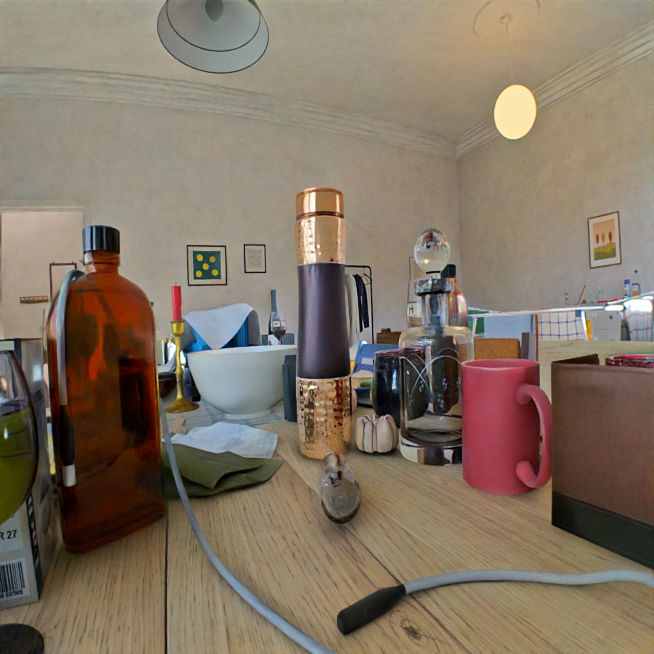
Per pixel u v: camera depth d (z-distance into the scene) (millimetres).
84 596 218
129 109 3976
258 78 4181
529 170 4854
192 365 660
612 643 158
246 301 4611
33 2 2619
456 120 5321
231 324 960
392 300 5579
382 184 5496
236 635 192
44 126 3581
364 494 359
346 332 479
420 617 198
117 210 3946
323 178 5068
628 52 3424
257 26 1098
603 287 4000
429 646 178
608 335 3572
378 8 3256
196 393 881
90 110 3789
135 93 3963
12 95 3397
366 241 5374
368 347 1652
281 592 227
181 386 809
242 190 4576
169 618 204
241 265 4580
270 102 4578
